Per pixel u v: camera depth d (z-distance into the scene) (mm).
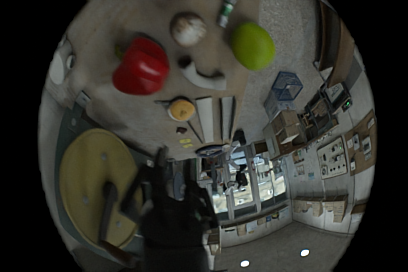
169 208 98
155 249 57
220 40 144
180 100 250
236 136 2622
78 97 117
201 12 98
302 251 1102
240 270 1627
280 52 878
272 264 1363
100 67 109
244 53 117
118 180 195
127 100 214
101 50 84
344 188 737
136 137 387
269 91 1531
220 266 2001
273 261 1458
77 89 102
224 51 164
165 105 269
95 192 115
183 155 714
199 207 152
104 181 149
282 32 640
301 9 279
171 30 104
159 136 418
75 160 80
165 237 78
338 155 1095
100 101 176
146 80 120
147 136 398
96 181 126
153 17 87
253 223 3067
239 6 88
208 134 462
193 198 128
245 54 117
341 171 939
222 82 202
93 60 87
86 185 96
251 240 3021
